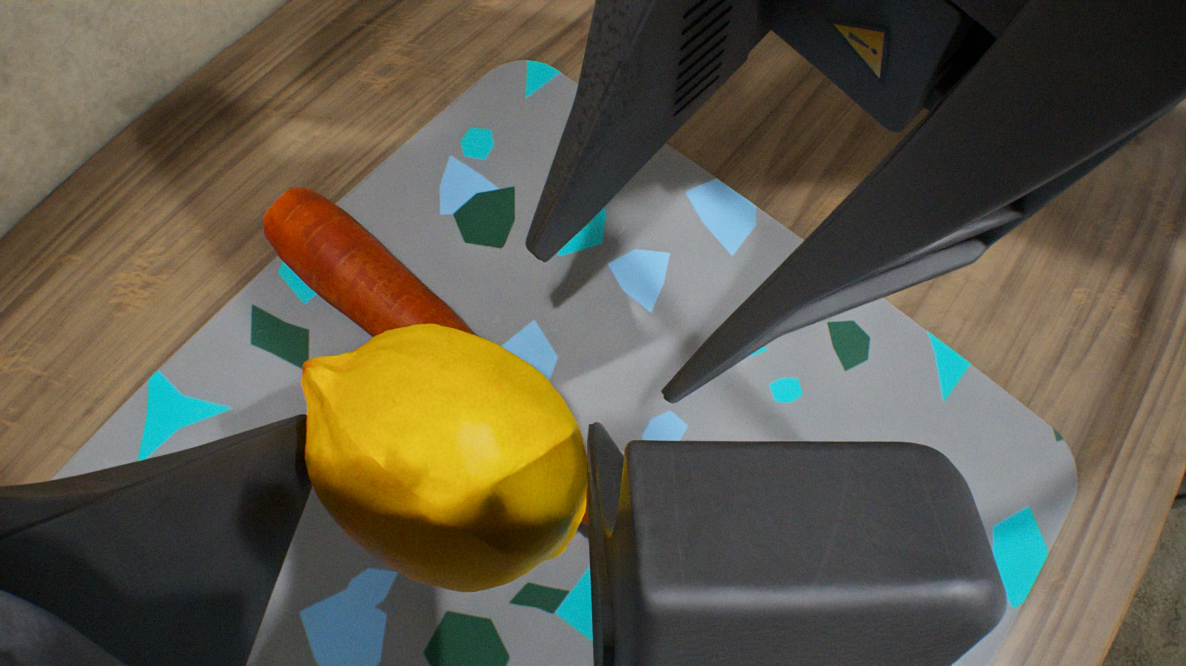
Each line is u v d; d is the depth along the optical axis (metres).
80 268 0.243
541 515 0.135
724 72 0.156
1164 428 0.241
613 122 0.133
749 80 0.290
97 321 0.236
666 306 0.247
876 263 0.103
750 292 0.251
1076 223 0.273
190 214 0.254
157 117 0.270
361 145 0.268
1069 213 0.275
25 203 0.251
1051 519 0.225
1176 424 0.242
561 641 0.205
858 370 0.242
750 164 0.274
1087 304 0.259
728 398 0.236
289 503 0.139
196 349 0.233
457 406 0.128
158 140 0.266
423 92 0.279
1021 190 0.084
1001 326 0.253
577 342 0.241
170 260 0.246
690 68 0.140
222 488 0.114
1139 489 0.231
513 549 0.134
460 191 0.261
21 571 0.070
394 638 0.203
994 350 0.249
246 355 0.233
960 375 0.243
